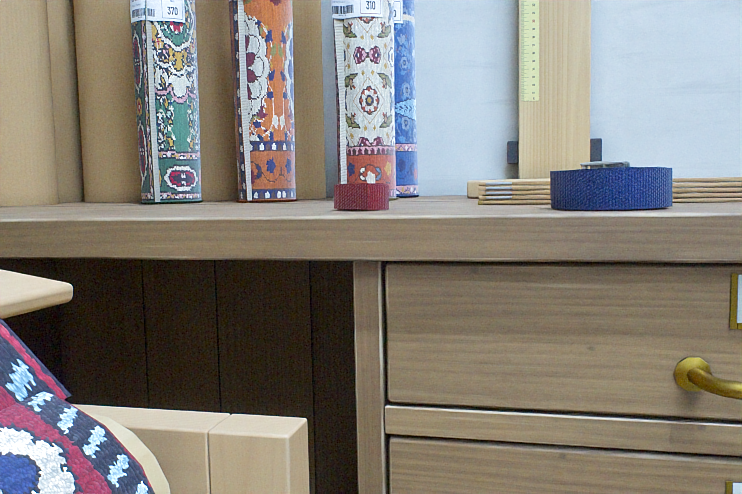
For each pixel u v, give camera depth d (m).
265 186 0.862
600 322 0.480
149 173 0.879
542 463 0.498
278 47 0.852
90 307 1.204
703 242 0.449
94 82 1.034
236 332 1.147
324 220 0.504
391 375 0.517
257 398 1.150
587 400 0.487
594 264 0.479
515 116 1.035
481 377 0.502
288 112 0.869
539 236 0.471
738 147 0.972
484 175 1.053
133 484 0.346
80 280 1.204
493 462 0.506
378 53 0.821
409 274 0.507
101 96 1.034
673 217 0.451
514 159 1.010
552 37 0.975
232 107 1.022
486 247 0.480
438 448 0.514
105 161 1.042
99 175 1.046
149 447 0.455
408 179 0.957
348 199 0.566
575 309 0.483
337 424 1.122
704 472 0.474
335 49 0.826
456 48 1.046
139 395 1.198
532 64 0.983
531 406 0.496
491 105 1.042
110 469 0.341
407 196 0.957
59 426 0.340
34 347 1.164
